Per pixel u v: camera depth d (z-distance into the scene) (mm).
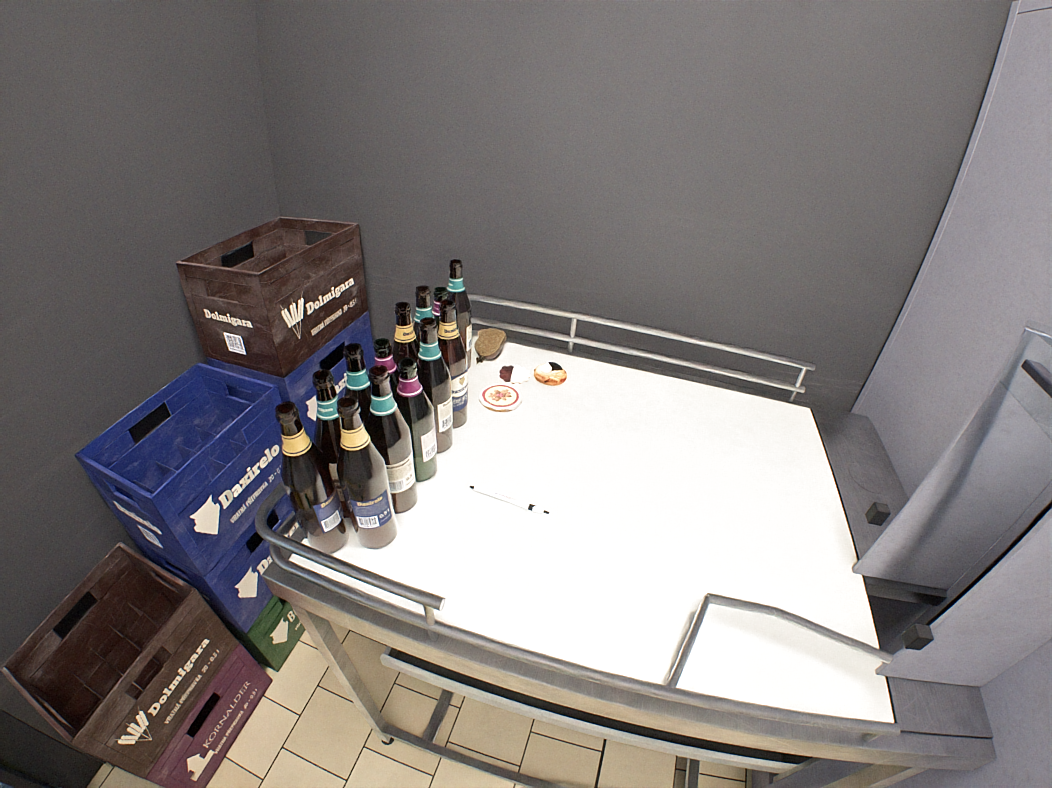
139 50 740
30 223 643
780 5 715
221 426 1155
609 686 517
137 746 716
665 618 592
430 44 950
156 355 1017
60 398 780
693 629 529
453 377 818
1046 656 381
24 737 684
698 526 727
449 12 898
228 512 961
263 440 1046
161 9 746
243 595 1044
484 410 944
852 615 585
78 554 855
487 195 1130
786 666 528
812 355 1101
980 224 672
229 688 1013
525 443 871
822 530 721
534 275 1218
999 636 405
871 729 417
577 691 511
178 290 1042
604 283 1173
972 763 405
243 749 1035
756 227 980
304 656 1295
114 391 914
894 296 950
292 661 1275
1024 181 552
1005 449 456
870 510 597
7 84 519
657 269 1111
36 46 541
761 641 560
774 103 825
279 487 601
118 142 774
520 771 1085
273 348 1029
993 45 599
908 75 699
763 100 829
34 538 743
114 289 864
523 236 1165
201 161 1001
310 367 1175
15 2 473
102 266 821
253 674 1110
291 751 1057
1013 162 577
